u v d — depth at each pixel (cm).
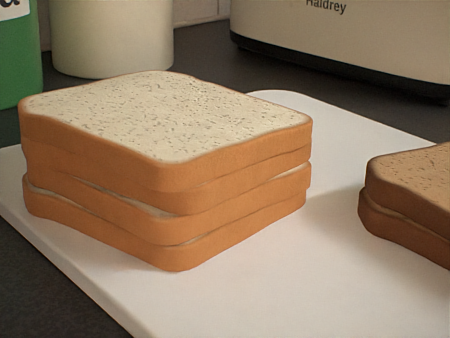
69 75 62.4
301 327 29.1
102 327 30.7
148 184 31.3
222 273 32.6
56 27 61.4
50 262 35.3
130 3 59.3
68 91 39.1
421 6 54.7
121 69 60.9
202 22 79.8
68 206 35.7
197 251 32.7
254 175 34.4
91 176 34.3
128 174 32.0
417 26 55.3
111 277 32.2
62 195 36.1
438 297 31.1
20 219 37.2
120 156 32.1
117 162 32.3
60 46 61.6
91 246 34.6
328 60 61.6
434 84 55.9
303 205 38.7
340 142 46.7
